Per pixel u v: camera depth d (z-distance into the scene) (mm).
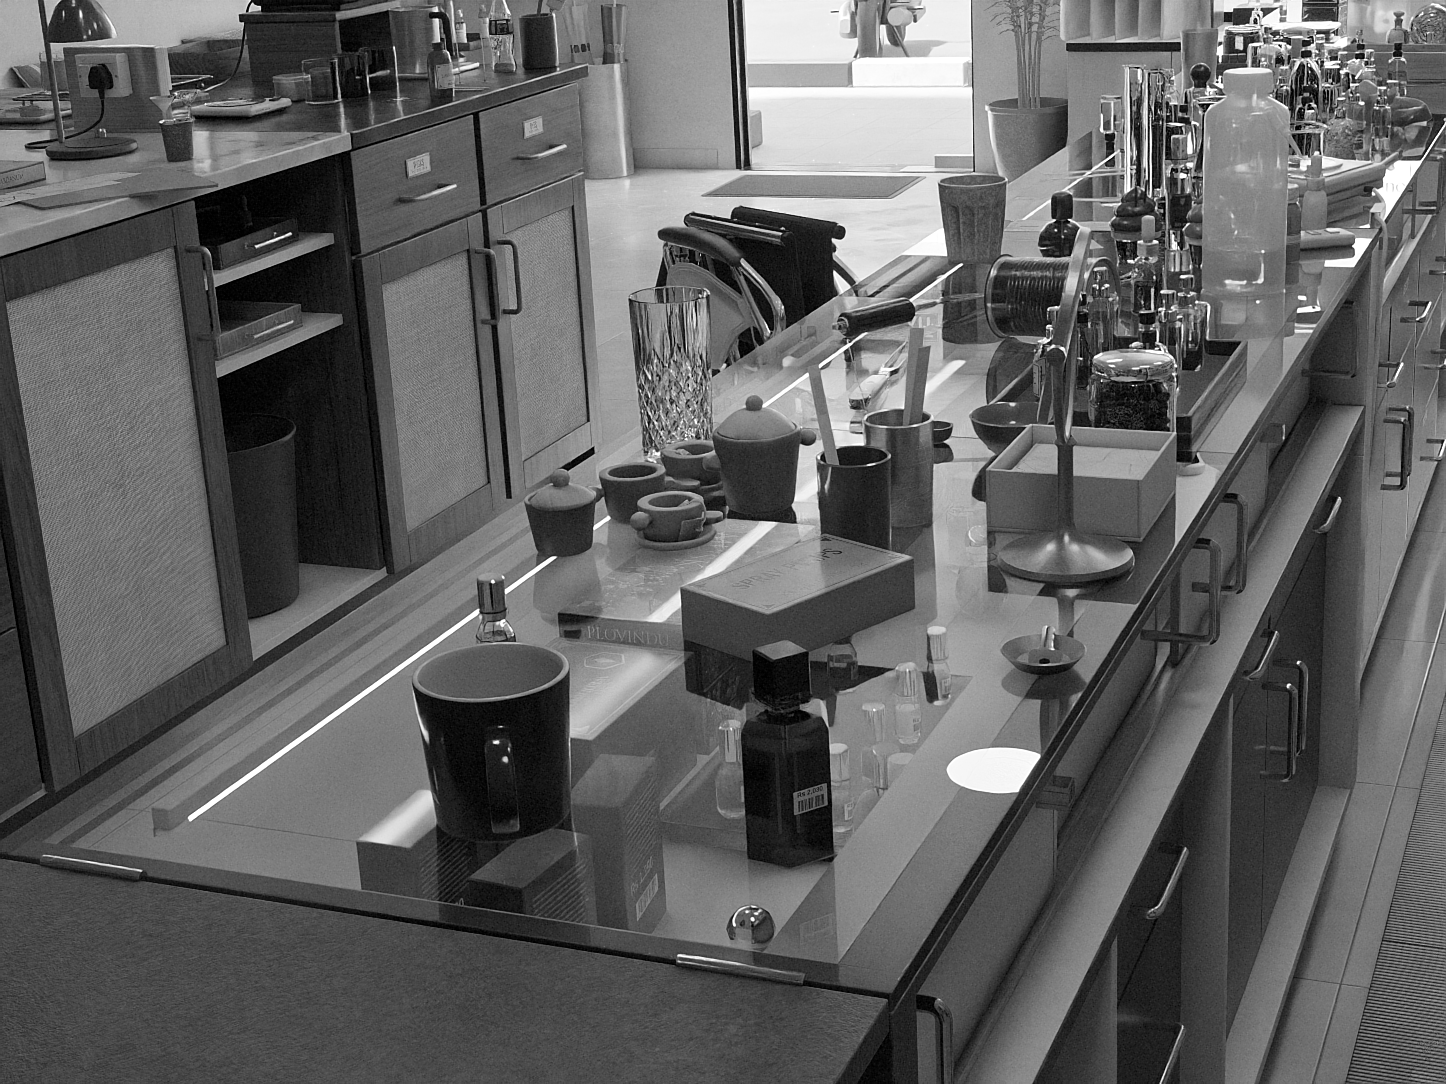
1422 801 3236
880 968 1162
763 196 8348
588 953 1170
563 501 1746
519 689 1352
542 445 4653
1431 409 4276
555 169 4602
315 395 4038
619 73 8839
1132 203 2707
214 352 3663
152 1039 1110
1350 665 2983
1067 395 1713
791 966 1168
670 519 1762
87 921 1233
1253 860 2537
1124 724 1941
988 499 1780
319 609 3927
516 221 4461
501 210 4400
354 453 4046
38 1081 1078
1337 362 2863
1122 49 7715
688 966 1149
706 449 1941
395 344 4074
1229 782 2075
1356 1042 2638
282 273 3983
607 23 8788
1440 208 3751
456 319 4277
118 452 3353
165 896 1257
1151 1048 2029
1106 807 1774
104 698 3366
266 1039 1104
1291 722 2499
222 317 3937
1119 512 1741
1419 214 3769
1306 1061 2612
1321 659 2983
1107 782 1831
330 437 4055
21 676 3178
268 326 3786
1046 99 8340
